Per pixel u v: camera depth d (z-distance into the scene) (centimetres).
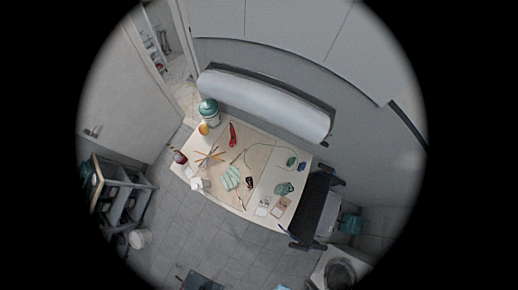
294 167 58.4
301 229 50.9
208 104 51.9
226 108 65.8
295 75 29.5
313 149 58.0
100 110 39.7
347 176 61.6
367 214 90.2
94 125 37.5
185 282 58.1
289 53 24.2
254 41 23.9
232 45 28.6
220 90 33.2
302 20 14.3
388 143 24.4
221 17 19.4
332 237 96.4
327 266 62.5
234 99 33.4
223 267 78.4
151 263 60.5
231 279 70.6
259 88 30.9
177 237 88.7
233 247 92.7
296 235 51.1
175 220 98.5
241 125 67.4
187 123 158.8
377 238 54.7
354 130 32.1
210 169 55.0
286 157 60.7
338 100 27.8
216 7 16.7
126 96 59.5
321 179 62.6
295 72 28.6
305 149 62.4
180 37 28.6
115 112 54.3
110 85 40.9
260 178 55.0
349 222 87.8
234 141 62.1
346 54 15.4
